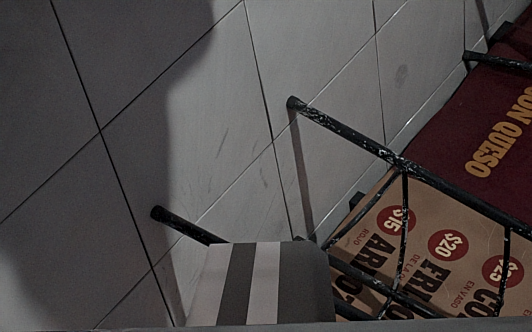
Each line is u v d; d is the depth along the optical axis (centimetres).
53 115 145.7
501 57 247.4
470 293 210.4
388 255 219.4
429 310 197.2
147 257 178.4
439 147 236.9
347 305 158.1
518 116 240.2
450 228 222.1
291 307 10.8
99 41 147.4
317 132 208.9
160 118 165.7
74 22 142.0
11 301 154.1
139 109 160.5
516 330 6.9
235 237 199.1
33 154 145.5
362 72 214.3
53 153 148.8
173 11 157.9
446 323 7.1
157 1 154.1
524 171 229.2
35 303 158.7
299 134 203.4
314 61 197.1
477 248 217.8
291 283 11.6
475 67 252.5
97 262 167.2
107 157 158.8
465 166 232.4
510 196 225.5
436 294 211.3
